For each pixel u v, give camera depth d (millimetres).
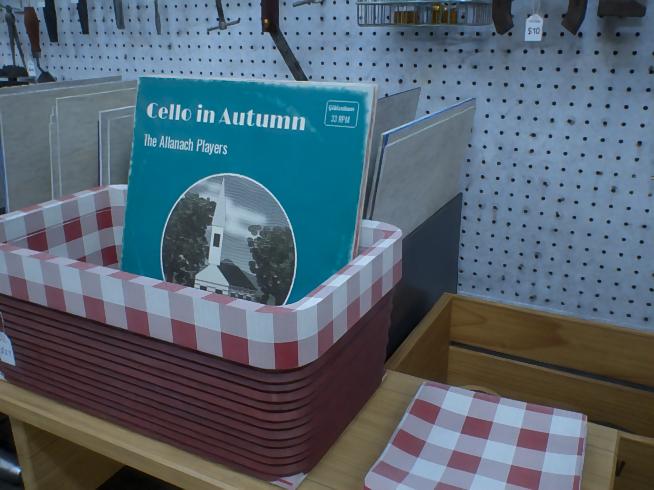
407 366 807
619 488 656
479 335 957
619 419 893
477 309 945
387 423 610
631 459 640
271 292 676
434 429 576
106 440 594
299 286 660
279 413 495
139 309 513
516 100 981
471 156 1043
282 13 1126
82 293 542
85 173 988
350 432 597
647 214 943
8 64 1515
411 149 739
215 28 1136
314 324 468
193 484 550
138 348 543
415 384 674
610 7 836
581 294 1028
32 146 1016
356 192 628
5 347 611
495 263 1082
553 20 921
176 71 1280
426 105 1053
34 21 1366
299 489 526
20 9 1427
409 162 748
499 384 967
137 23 1289
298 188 658
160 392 549
